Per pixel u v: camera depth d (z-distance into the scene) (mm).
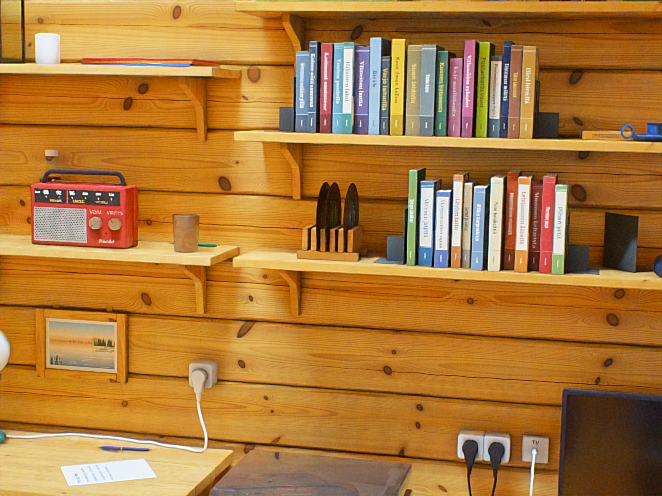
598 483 2639
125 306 3056
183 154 2967
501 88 2576
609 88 2707
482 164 2796
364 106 2637
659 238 2723
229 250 2882
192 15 2915
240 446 3033
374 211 2871
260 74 2894
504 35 2747
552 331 2808
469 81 2555
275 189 2923
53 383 3133
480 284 2834
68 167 3044
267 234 2942
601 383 2796
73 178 3045
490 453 2812
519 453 2864
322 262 2688
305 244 2732
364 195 2872
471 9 2531
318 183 2895
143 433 3109
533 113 2546
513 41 2744
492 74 2575
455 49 2777
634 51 2684
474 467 2896
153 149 2984
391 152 2843
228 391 3020
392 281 2883
